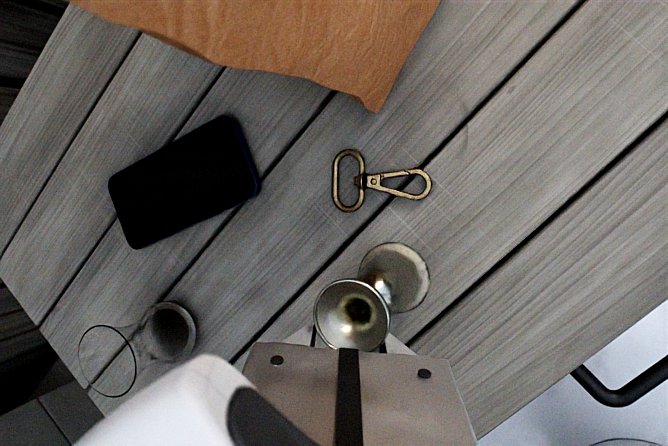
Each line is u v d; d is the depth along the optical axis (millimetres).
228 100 400
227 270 418
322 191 380
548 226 327
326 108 371
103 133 450
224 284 421
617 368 490
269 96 387
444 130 343
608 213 312
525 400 343
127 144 442
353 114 365
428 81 343
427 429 186
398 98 352
